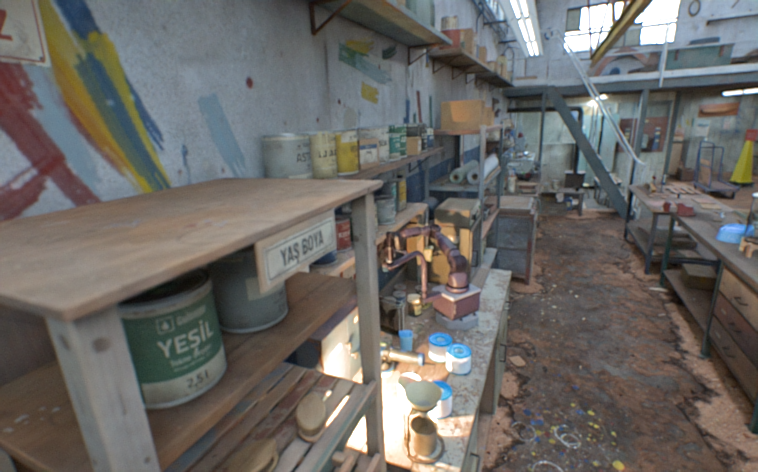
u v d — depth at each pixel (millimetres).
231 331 786
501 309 2182
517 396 2760
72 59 777
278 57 1351
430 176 3223
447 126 2921
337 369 1516
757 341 2346
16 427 558
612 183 6912
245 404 998
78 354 355
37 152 735
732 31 10614
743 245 2847
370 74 2031
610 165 9553
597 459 2230
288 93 1417
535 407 2648
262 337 763
